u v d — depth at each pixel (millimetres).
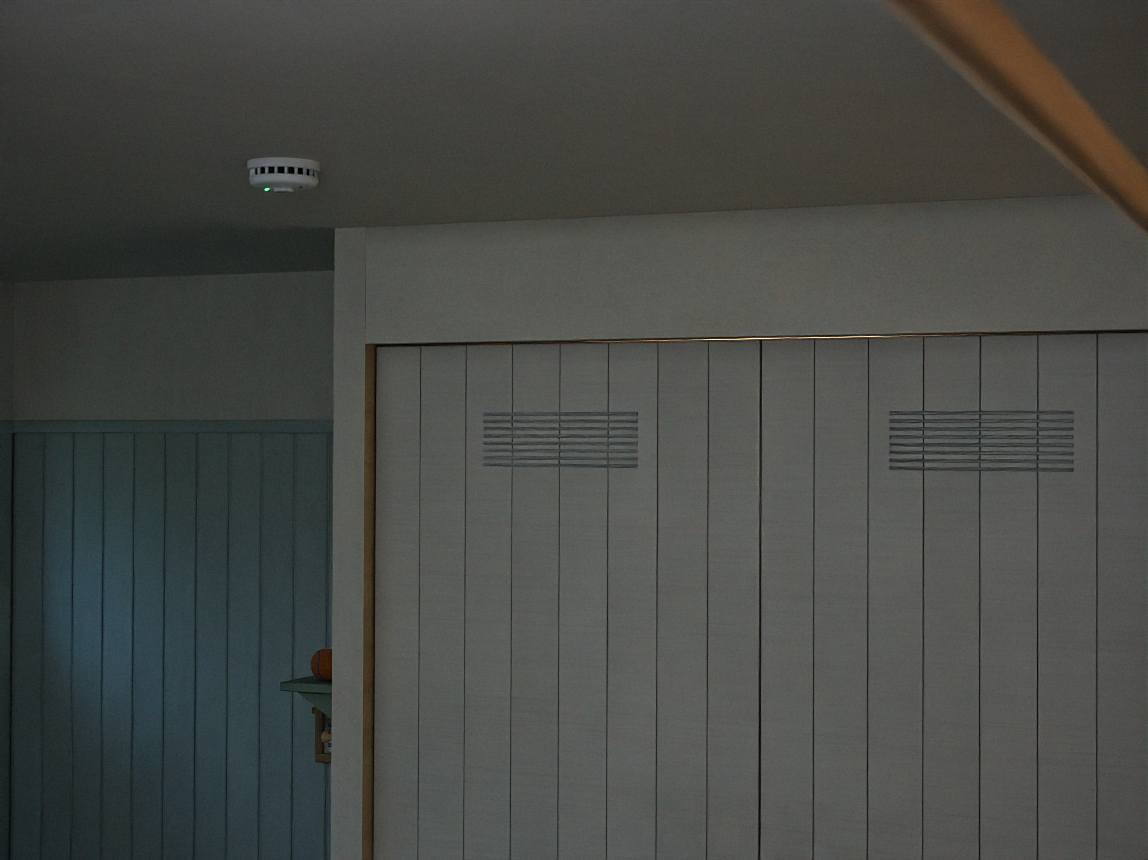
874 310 3415
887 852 3432
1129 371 3282
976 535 3378
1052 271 3296
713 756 3560
